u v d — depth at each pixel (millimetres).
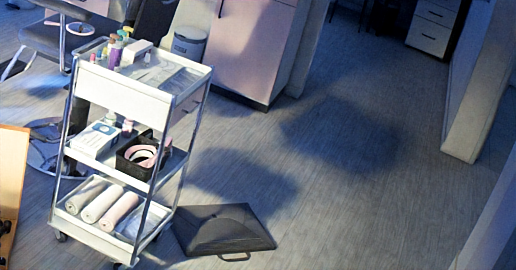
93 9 4299
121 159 2357
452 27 5103
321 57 4889
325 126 3870
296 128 3800
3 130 2593
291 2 3516
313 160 3492
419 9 5245
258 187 3197
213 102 3963
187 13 4436
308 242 2839
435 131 4016
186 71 2371
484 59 3418
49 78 3975
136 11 2603
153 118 2200
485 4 3792
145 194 3042
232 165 3353
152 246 2717
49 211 2848
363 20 5942
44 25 2978
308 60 4044
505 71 3348
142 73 2312
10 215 2754
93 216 2565
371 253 2800
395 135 3885
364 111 4136
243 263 2674
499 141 4021
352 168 3462
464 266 1885
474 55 3650
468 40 4309
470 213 3163
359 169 3461
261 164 3394
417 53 5366
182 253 2696
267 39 3678
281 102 4086
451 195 3313
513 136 4129
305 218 3002
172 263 2634
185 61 2409
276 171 3349
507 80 3378
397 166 3539
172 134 3562
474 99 3535
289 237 2861
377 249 2829
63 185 3031
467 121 3606
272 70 3725
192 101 2322
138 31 2664
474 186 3427
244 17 3714
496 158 3783
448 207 3200
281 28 3604
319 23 3917
